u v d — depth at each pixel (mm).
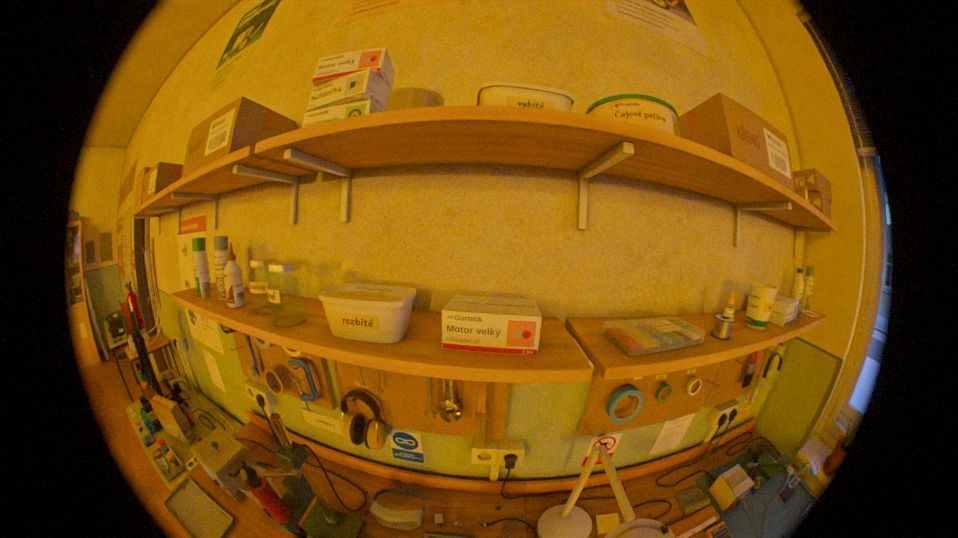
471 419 586
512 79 497
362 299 373
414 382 581
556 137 333
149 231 667
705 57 419
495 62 492
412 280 572
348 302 368
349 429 541
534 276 553
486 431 590
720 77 424
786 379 459
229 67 511
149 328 892
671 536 161
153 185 365
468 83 504
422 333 446
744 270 508
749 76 392
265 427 666
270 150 320
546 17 460
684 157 298
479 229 548
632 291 543
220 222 597
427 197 546
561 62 481
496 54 489
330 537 323
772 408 487
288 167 449
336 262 579
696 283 528
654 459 611
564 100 346
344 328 382
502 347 379
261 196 572
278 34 490
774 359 507
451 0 464
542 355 375
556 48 475
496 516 518
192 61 498
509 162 497
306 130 305
